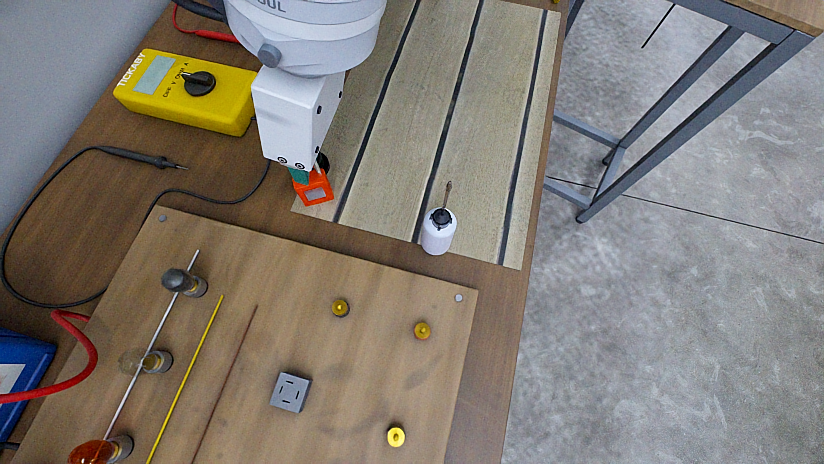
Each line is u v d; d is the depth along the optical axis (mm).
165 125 487
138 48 538
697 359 1238
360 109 499
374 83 516
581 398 1190
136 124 488
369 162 468
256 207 444
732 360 1238
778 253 1384
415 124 491
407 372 355
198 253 397
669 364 1232
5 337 345
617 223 1422
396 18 564
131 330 366
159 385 348
